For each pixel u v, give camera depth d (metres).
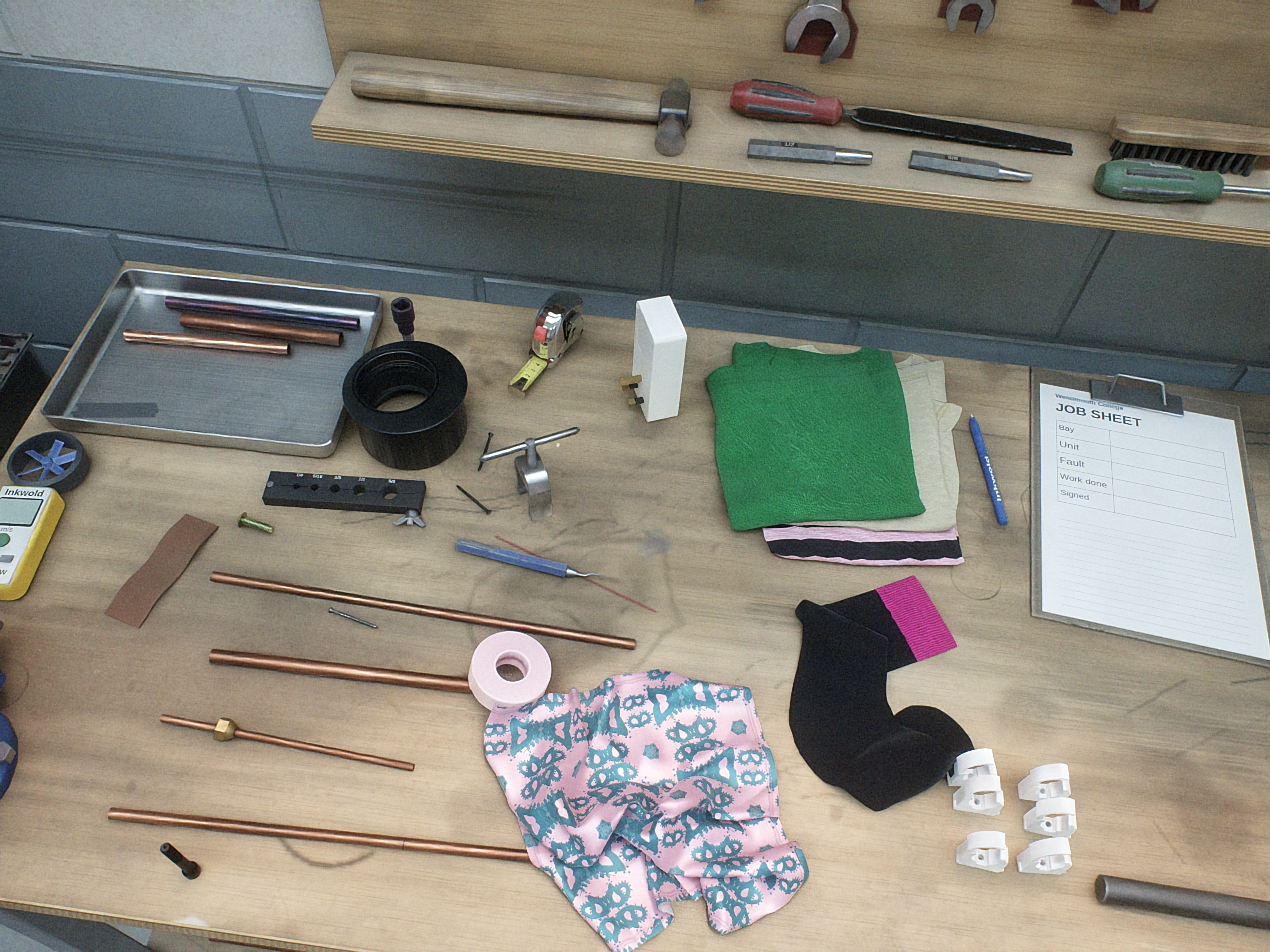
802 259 1.118
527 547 0.979
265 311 1.129
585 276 1.179
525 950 0.768
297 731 0.862
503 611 0.937
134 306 1.141
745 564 0.978
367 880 0.793
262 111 1.049
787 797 0.845
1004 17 0.856
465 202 1.113
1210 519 1.026
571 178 1.069
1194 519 1.026
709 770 0.853
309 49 0.984
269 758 0.847
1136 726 0.895
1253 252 1.039
